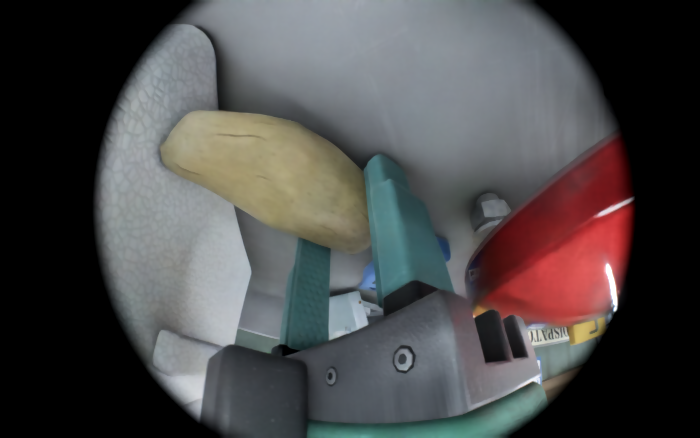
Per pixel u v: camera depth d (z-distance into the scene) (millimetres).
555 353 468
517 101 88
